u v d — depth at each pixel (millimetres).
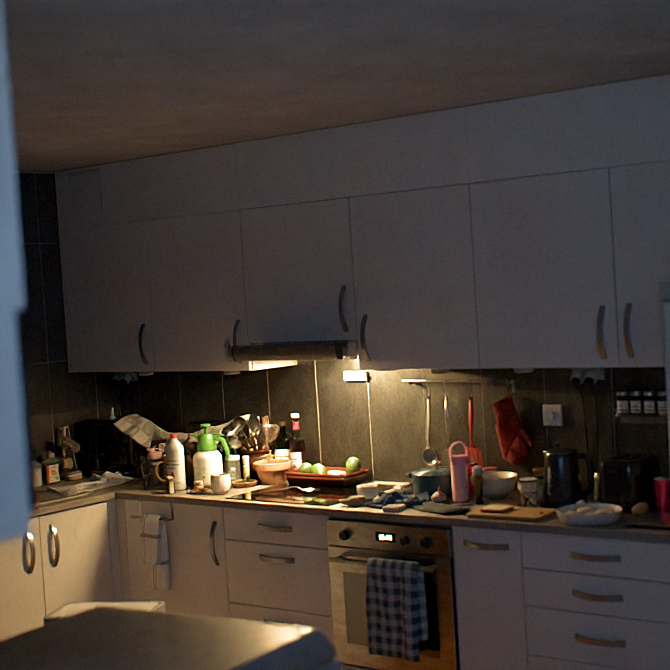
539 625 4705
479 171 5033
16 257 2056
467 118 5050
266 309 5773
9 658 3068
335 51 3683
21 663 3019
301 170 5592
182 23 3170
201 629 3222
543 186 4861
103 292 6443
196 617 3344
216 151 5897
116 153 5940
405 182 5255
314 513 5308
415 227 5238
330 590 5315
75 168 6501
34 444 6476
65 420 6633
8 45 3306
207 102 4519
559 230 4832
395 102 4818
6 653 3113
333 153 5476
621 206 4669
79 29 3165
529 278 4926
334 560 5182
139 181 6227
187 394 6599
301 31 3363
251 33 3348
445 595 4930
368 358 5424
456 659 4948
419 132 5195
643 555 4428
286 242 5672
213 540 5677
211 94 4341
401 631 4989
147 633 3216
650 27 3616
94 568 5991
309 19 3217
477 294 5077
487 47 3772
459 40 3632
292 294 5672
